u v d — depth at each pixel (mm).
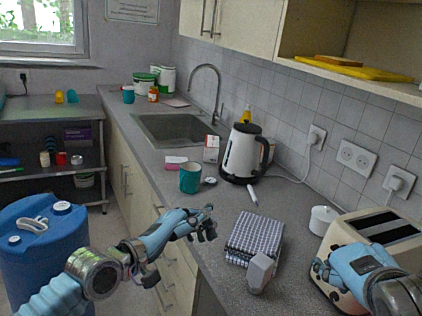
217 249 847
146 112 1869
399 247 648
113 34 2249
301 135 1268
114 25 2225
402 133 890
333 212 963
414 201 878
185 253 1031
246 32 1020
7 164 1953
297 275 794
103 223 2185
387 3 864
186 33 1451
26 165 1977
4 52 2048
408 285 261
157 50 2456
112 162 2221
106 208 2349
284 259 843
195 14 1345
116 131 1955
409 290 256
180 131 1979
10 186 2210
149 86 2153
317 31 925
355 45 972
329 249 710
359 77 708
